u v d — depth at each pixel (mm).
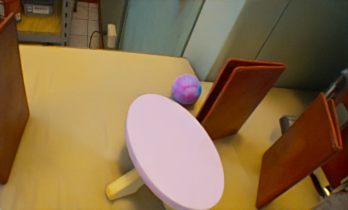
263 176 221
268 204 208
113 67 285
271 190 188
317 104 186
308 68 386
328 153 139
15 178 151
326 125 156
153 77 296
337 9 294
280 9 270
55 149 181
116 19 1084
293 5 270
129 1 806
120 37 931
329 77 434
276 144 232
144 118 162
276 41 312
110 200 167
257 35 294
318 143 155
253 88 199
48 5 957
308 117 191
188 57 379
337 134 145
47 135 188
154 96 182
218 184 144
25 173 157
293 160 179
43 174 162
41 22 958
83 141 196
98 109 229
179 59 350
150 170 135
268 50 322
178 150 153
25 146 173
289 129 219
